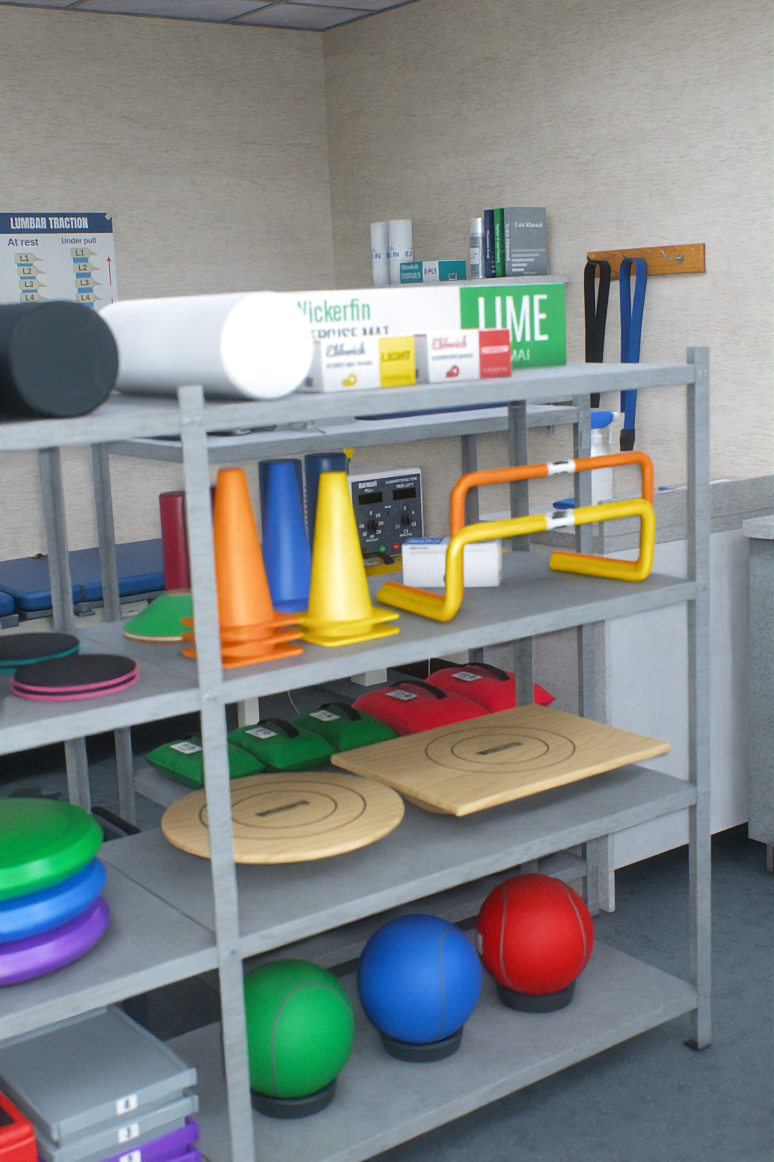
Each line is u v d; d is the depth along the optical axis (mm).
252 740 2974
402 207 5144
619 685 3246
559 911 2587
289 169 5379
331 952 2866
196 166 5154
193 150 5140
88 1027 2285
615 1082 2605
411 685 3228
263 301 1977
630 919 3280
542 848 2394
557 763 2542
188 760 2859
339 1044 2296
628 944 3155
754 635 3357
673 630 3329
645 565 2524
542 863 3266
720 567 3397
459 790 2427
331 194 5489
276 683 2043
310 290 5499
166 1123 2104
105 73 4912
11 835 2009
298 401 2006
